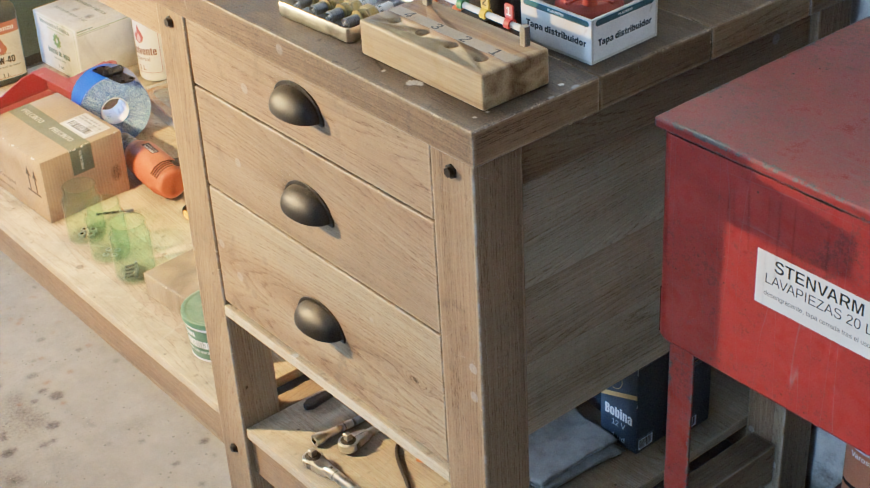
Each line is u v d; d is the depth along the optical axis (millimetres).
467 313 1671
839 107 1491
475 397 1724
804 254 1408
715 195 1473
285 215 1926
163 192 2872
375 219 1754
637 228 1898
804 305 1432
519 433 1783
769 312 1475
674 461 1711
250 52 1839
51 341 2804
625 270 1915
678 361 1639
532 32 1632
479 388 1710
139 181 2974
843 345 1411
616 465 2177
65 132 2884
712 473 2180
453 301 1684
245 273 2083
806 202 1381
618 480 2149
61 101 3001
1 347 2795
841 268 1377
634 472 2162
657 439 2218
